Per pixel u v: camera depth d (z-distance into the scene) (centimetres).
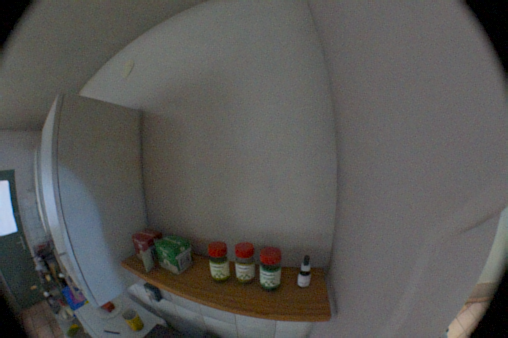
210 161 42.3
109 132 36.3
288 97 35.9
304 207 36.5
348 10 12.2
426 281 5.3
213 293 28.6
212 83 41.0
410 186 9.0
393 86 9.8
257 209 39.7
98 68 60.9
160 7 37.3
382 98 12.2
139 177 48.4
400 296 7.0
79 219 26.0
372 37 10.2
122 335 32.2
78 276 21.0
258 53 36.9
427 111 6.2
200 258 43.0
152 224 50.6
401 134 10.0
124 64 53.2
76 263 21.8
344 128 26.7
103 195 34.5
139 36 50.5
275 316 22.1
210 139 42.0
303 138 35.7
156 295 50.3
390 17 5.9
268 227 39.2
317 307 22.4
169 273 34.1
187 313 50.9
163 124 46.3
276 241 38.8
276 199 38.2
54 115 18.6
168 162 46.4
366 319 10.6
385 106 12.0
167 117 45.8
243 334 44.2
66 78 51.7
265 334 41.6
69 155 24.2
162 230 49.3
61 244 22.9
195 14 41.6
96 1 18.4
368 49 12.0
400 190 10.5
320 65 33.0
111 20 32.7
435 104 5.2
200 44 41.5
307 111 35.0
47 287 34.1
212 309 46.6
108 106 34.7
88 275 24.1
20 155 66.3
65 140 22.8
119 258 36.2
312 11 28.9
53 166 19.8
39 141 100.1
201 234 44.8
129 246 41.0
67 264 24.7
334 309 22.7
